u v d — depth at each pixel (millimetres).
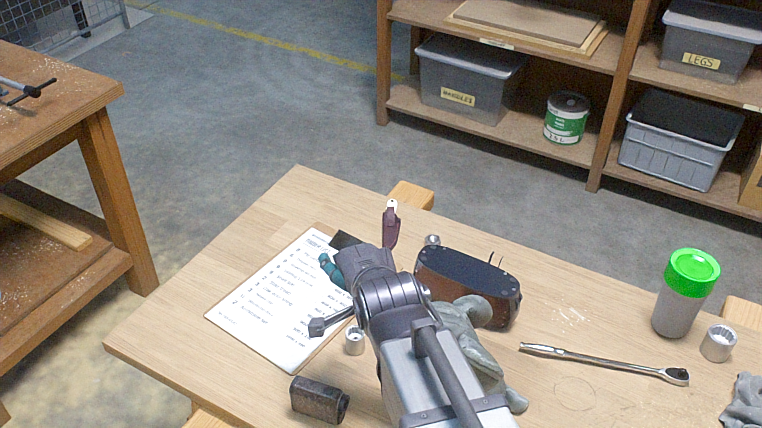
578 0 2575
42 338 1876
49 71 1801
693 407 1092
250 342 1183
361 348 1159
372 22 3745
